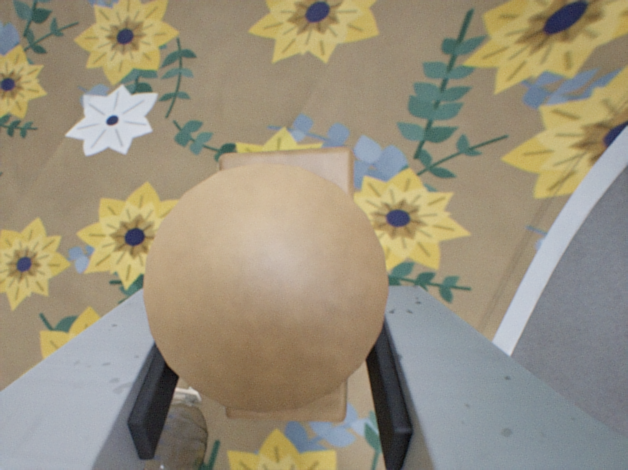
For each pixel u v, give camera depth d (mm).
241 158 95
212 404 272
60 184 353
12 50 408
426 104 293
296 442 254
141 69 367
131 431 53
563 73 275
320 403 103
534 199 259
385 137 294
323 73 321
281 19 344
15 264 342
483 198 266
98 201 338
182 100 346
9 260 344
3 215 360
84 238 332
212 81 344
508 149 271
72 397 52
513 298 246
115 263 319
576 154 260
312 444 251
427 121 289
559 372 1007
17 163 373
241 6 357
